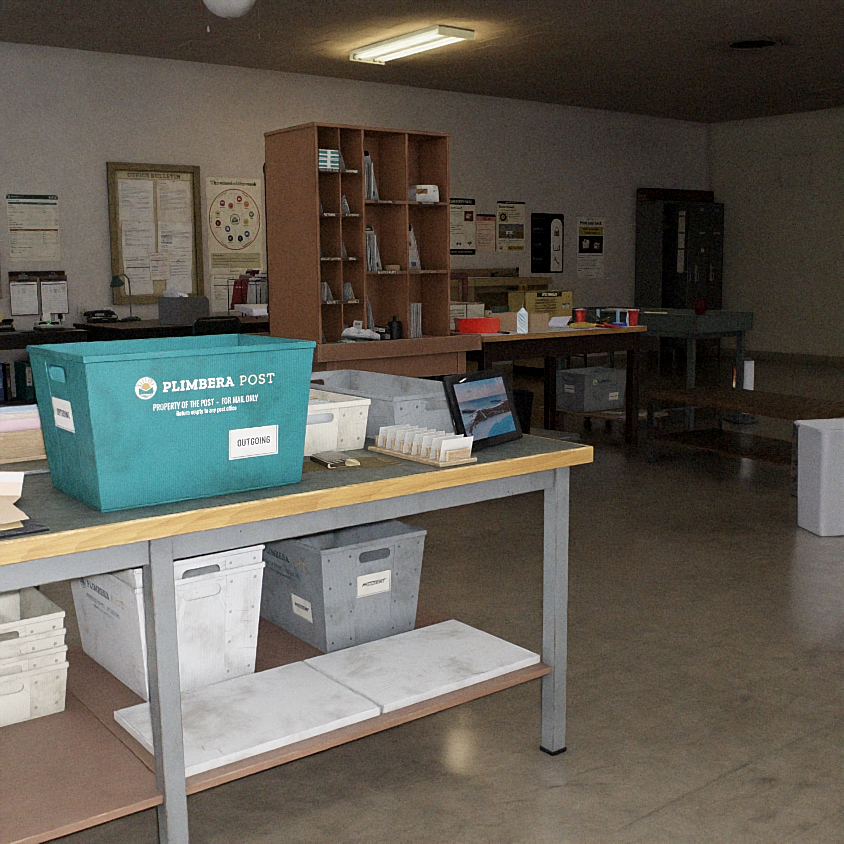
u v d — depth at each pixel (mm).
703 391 6380
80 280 8663
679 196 12831
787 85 10461
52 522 1801
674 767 2541
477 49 8665
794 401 5893
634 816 2316
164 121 8945
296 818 2323
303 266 5706
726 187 13325
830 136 12085
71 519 1822
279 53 8745
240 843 2221
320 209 5589
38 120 8294
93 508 1904
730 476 5989
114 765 2077
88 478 1890
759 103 11672
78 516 1844
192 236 9217
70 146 8477
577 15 7475
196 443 1954
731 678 3083
